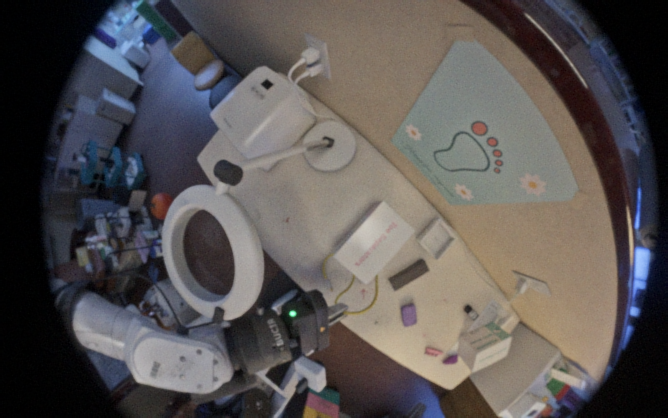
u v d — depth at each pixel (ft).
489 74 0.373
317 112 1.720
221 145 1.713
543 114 0.308
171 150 4.067
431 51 0.470
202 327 0.548
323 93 1.513
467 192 1.018
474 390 2.967
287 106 1.304
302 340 0.703
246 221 0.523
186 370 0.284
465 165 0.849
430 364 1.600
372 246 1.269
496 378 1.336
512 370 1.242
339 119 1.716
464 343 1.480
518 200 0.651
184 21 3.105
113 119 3.292
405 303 1.641
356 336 3.849
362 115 1.352
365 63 0.787
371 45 0.640
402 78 0.707
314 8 0.586
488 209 0.940
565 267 0.525
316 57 0.945
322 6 0.550
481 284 1.641
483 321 1.614
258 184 1.692
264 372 1.082
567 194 0.369
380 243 1.270
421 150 1.109
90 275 1.928
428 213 1.676
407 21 0.416
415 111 0.841
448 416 2.831
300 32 0.848
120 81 2.938
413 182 1.657
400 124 1.063
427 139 0.961
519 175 0.558
